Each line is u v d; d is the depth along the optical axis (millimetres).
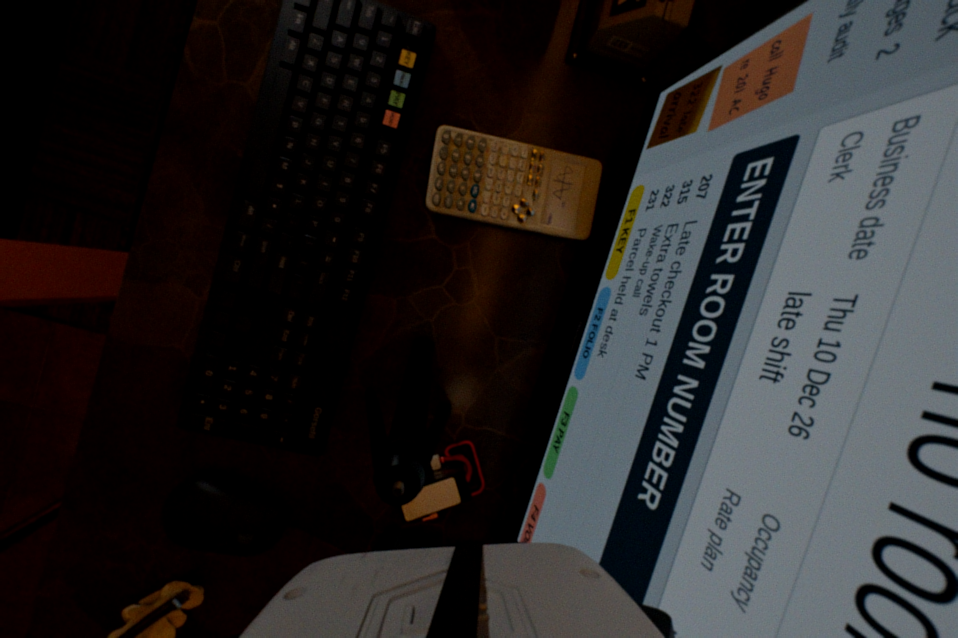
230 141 310
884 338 130
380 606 77
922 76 140
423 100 327
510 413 359
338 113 303
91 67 1064
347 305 317
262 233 301
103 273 672
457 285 343
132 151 1093
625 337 256
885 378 127
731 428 171
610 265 296
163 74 1088
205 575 335
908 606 108
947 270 120
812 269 157
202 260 314
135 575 327
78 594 322
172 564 330
